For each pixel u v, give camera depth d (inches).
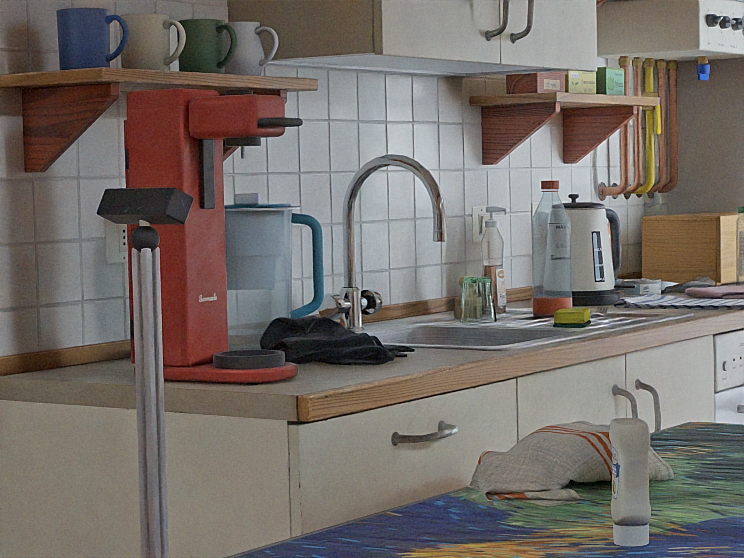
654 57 174.87
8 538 107.26
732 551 80.93
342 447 98.02
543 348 116.19
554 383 118.32
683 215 172.35
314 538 86.04
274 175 130.01
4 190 107.65
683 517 89.07
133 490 101.39
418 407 104.42
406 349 114.41
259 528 96.45
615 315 142.49
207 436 98.09
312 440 95.67
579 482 99.50
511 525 88.08
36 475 105.62
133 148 102.50
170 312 101.91
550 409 117.91
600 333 126.08
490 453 99.73
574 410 120.74
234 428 96.99
